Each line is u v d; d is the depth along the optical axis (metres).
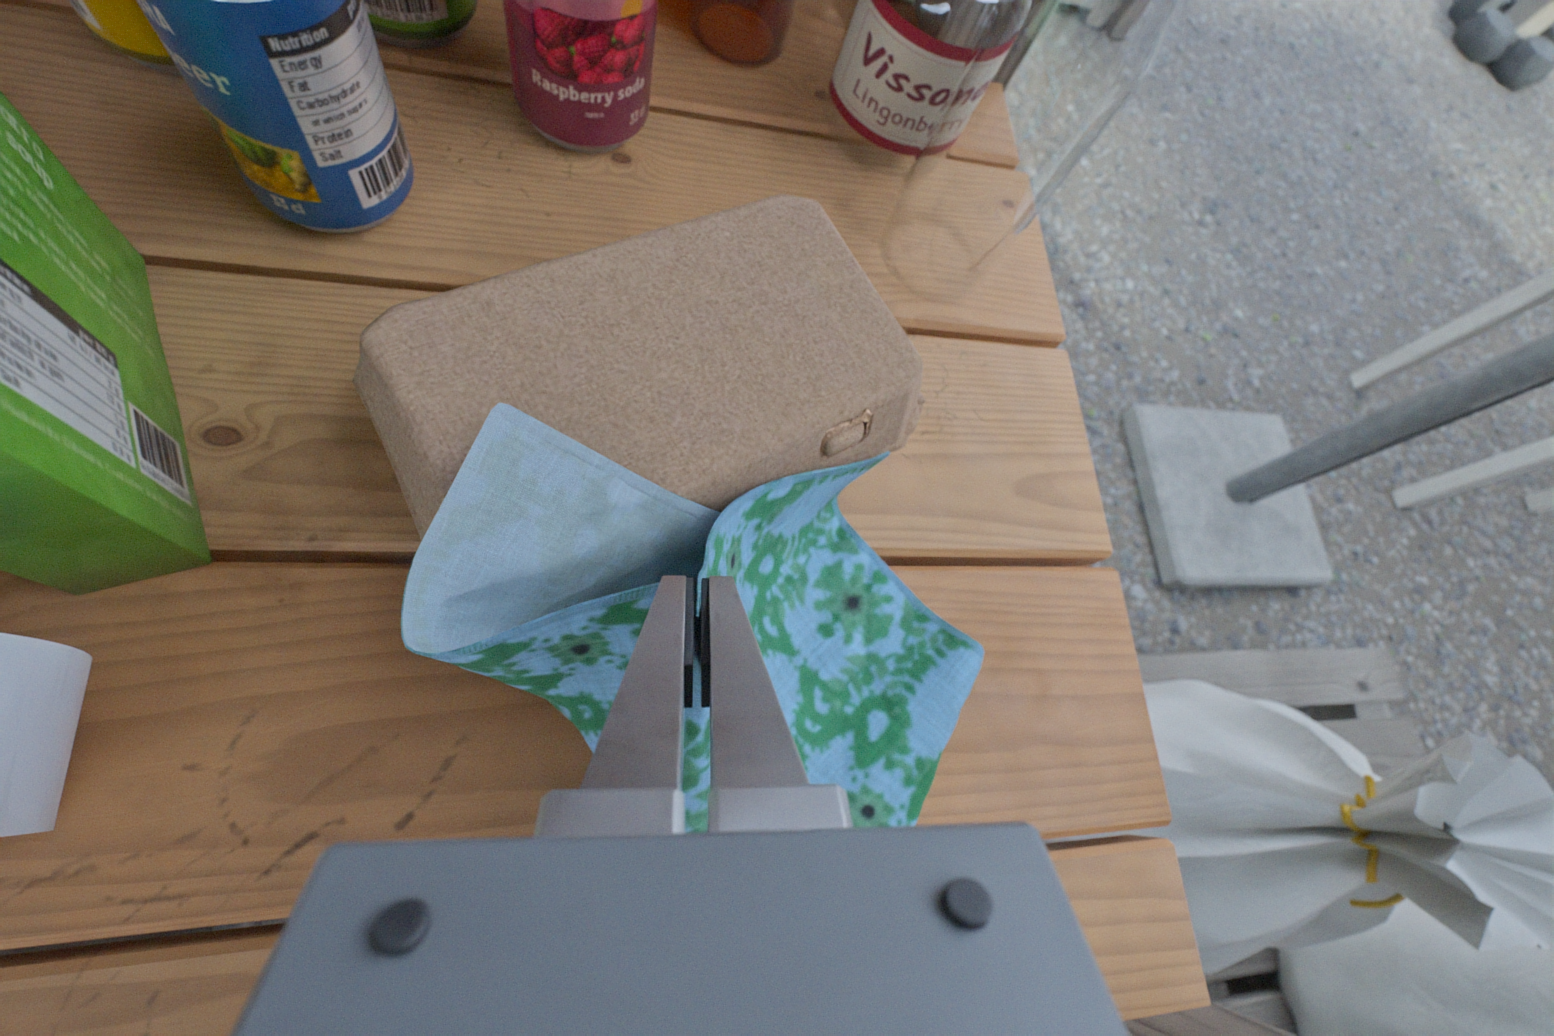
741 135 0.369
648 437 0.224
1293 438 1.620
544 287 0.232
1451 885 0.488
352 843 0.088
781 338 0.248
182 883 0.217
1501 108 2.347
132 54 0.289
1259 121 1.996
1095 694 0.313
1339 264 1.872
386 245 0.301
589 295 0.235
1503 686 1.527
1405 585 1.555
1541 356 0.961
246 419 0.265
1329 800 0.583
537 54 0.292
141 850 0.217
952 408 0.345
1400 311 1.869
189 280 0.277
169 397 0.254
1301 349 1.726
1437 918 0.488
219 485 0.255
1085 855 0.289
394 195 0.291
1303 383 1.688
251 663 0.240
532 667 0.207
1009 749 0.295
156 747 0.226
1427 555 1.596
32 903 0.208
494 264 0.311
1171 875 0.294
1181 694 0.756
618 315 0.236
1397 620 1.516
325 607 0.251
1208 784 0.605
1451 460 1.725
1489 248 2.063
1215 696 0.728
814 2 0.417
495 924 0.080
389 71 0.330
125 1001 0.206
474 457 0.192
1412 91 2.246
